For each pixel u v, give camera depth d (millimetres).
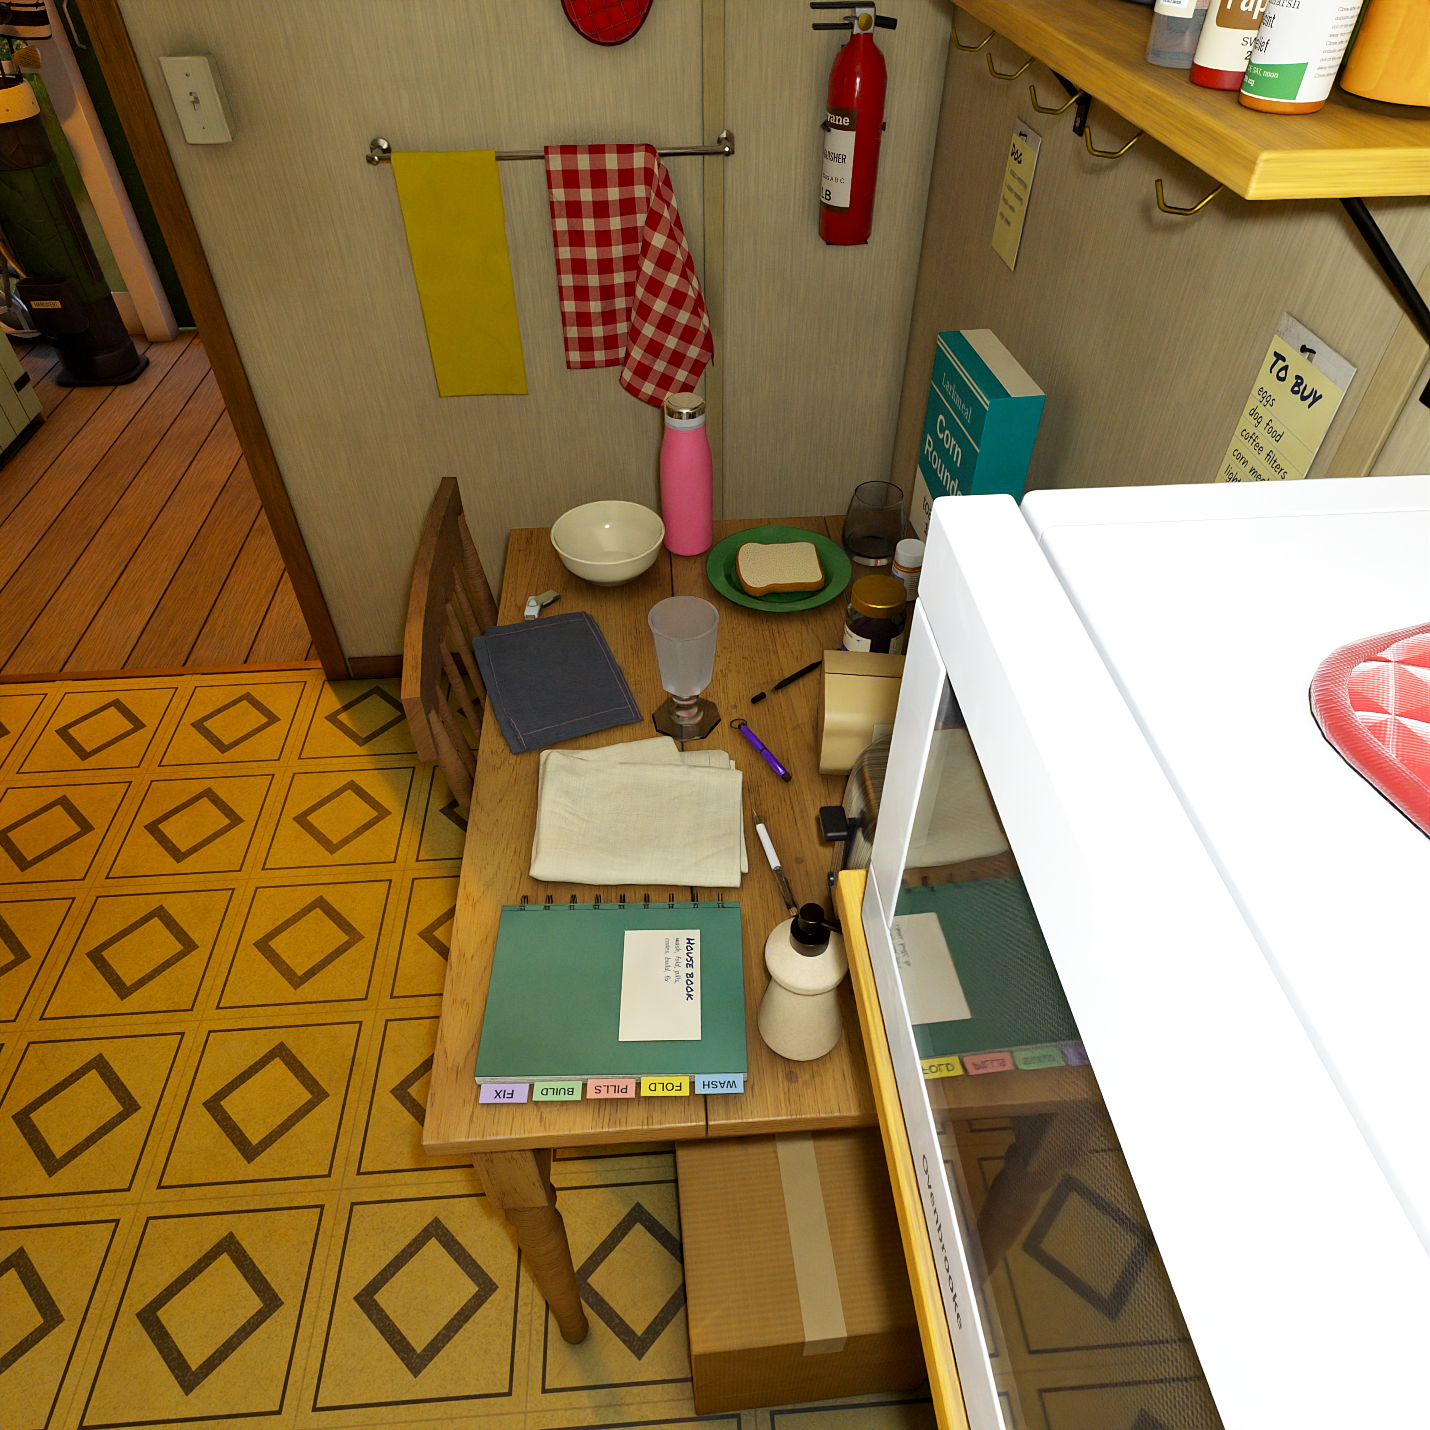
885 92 1506
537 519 2070
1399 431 646
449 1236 1435
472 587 1329
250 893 1880
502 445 1948
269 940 1804
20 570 2658
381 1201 1471
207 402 3372
